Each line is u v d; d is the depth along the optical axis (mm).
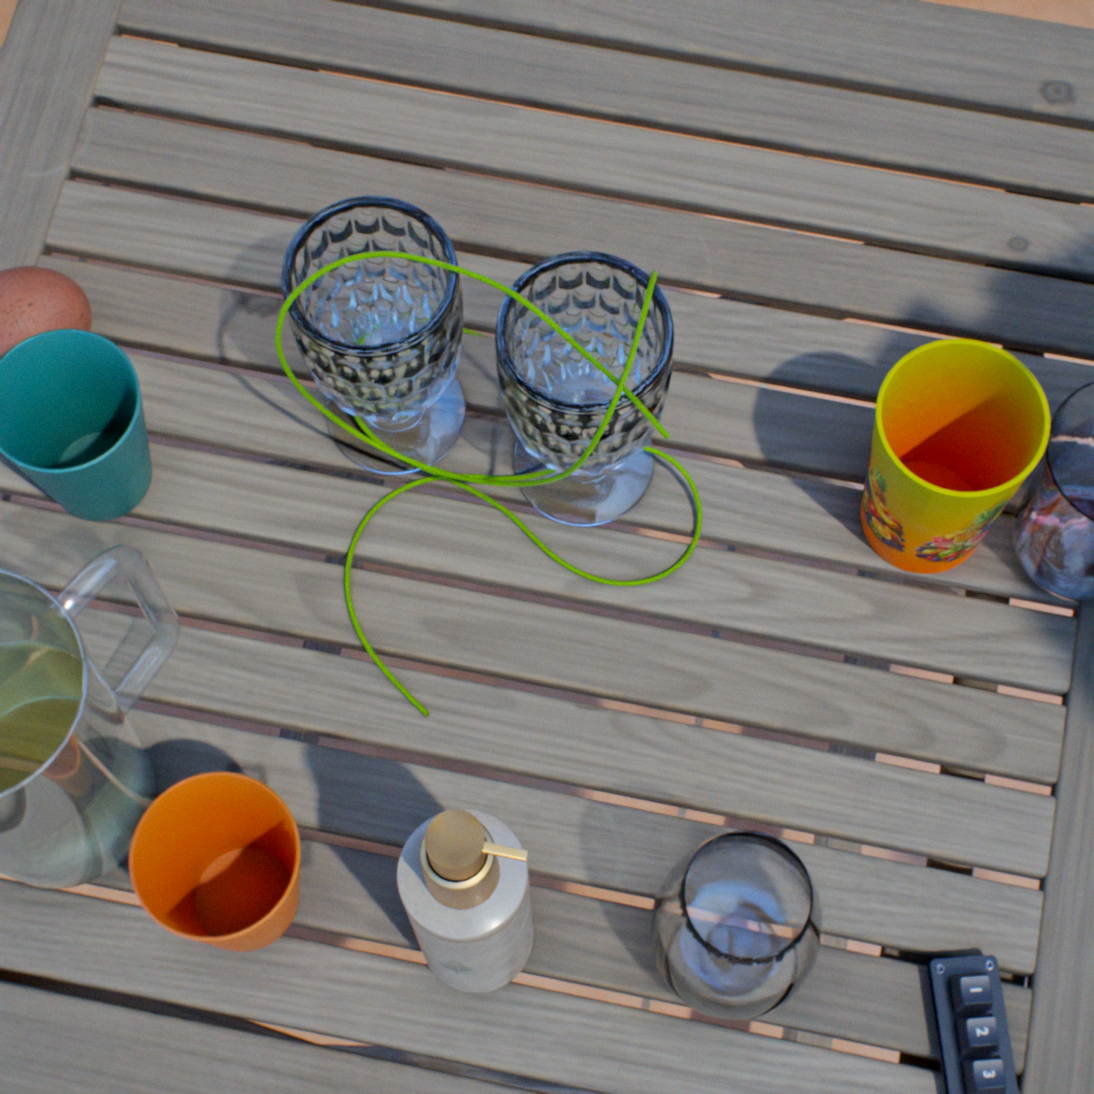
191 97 1205
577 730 1074
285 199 1182
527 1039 1020
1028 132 1196
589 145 1194
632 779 1065
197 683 1083
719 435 1131
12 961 1034
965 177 1191
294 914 1026
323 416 1135
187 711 1825
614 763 1068
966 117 1200
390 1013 1025
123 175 1188
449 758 1072
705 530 1113
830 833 1057
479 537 1111
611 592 1100
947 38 1216
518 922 925
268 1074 1013
